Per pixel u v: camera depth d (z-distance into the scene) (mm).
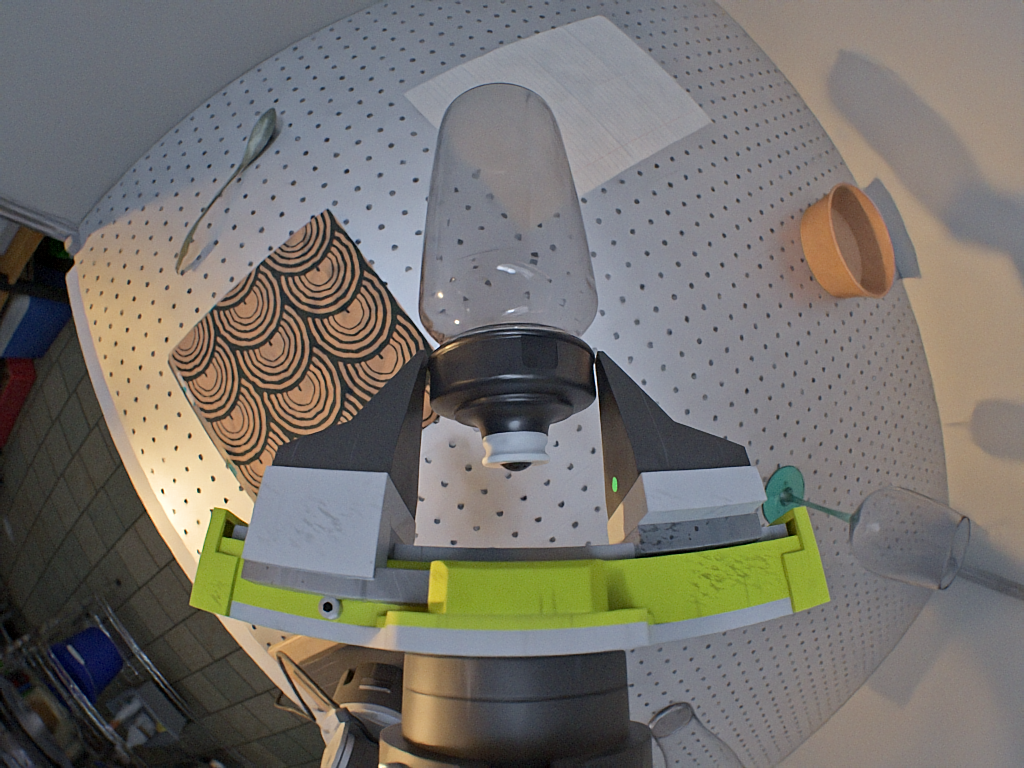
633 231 357
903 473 410
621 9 350
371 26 319
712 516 98
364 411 117
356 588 80
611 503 124
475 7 331
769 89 374
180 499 311
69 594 921
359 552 84
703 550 99
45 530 907
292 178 318
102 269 292
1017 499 262
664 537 96
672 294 358
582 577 71
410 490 121
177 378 309
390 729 72
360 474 96
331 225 321
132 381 302
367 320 327
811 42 294
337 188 324
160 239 302
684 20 359
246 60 288
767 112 372
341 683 285
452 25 329
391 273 331
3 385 812
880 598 415
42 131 141
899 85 224
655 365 357
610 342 352
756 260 369
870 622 415
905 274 392
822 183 382
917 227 330
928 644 367
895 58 201
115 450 974
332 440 106
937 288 343
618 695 66
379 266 330
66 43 92
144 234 299
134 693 717
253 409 317
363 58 320
